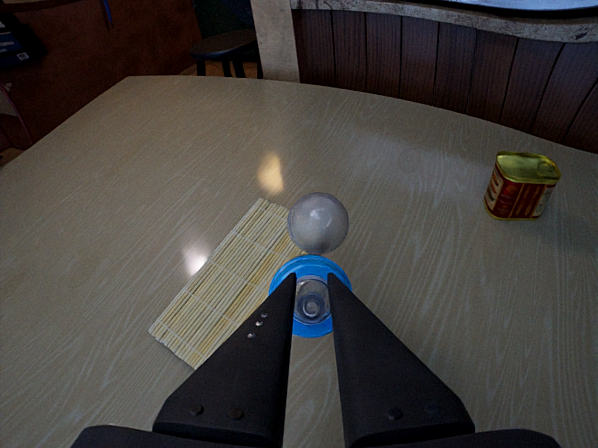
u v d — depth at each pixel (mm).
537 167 364
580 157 492
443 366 297
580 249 360
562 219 400
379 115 624
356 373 99
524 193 371
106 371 322
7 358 336
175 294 393
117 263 436
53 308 387
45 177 644
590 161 481
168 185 544
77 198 560
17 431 278
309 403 291
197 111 723
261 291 376
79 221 512
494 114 700
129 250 451
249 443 73
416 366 99
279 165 544
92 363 328
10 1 1449
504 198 385
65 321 371
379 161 526
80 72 1881
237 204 491
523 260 366
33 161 719
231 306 367
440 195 461
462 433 72
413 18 639
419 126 587
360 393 89
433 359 304
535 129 659
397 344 115
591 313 299
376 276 383
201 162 577
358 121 614
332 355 324
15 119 1596
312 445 260
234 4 889
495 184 393
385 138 568
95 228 493
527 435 61
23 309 389
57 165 672
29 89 1614
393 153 537
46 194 592
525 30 499
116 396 300
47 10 1571
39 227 517
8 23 1456
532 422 239
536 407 247
